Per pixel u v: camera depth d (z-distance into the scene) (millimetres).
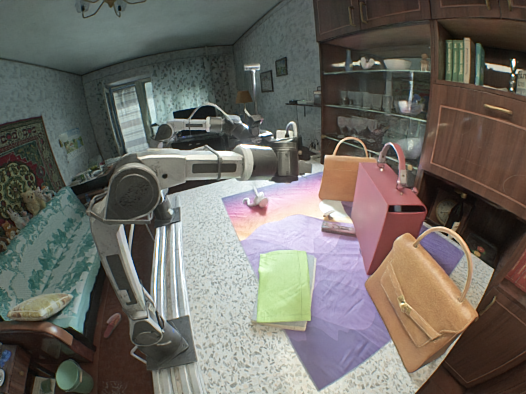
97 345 904
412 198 424
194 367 299
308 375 303
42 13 538
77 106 2476
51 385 440
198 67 3499
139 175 182
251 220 841
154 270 555
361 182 643
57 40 1046
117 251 206
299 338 387
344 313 429
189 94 3662
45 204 1319
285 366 328
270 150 316
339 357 328
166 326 315
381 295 410
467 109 454
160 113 3577
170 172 220
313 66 1766
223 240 738
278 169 324
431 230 290
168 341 306
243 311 469
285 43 2036
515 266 362
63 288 922
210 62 3561
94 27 1246
